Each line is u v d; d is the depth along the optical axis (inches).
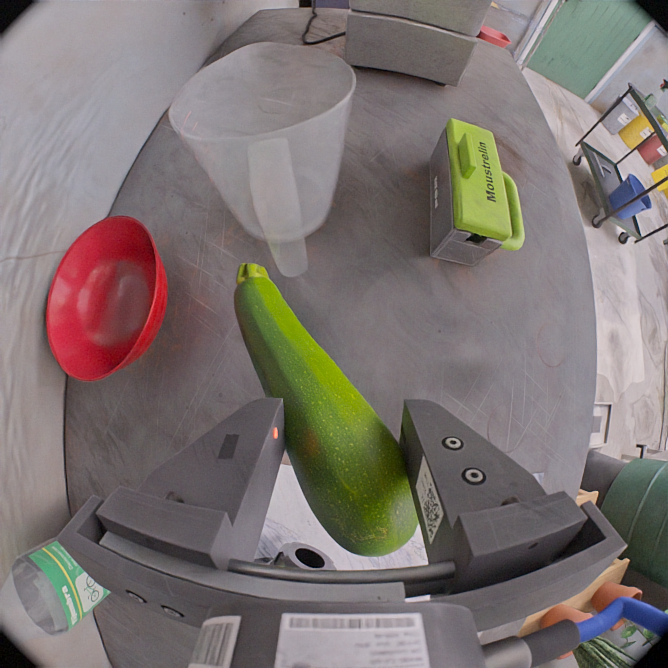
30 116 4.06
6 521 4.32
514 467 2.90
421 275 10.26
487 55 13.97
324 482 4.09
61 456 8.59
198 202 10.51
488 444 3.44
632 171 59.28
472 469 2.99
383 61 11.14
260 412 4.45
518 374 9.80
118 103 8.13
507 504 2.14
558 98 62.36
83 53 4.57
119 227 7.84
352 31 9.29
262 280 7.35
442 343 9.89
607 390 44.80
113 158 9.62
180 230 10.29
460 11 6.66
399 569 1.97
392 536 3.61
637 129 52.31
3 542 3.80
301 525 8.63
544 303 10.32
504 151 11.66
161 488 2.59
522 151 11.79
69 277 7.67
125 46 6.31
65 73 4.42
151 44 7.70
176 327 9.68
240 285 7.28
